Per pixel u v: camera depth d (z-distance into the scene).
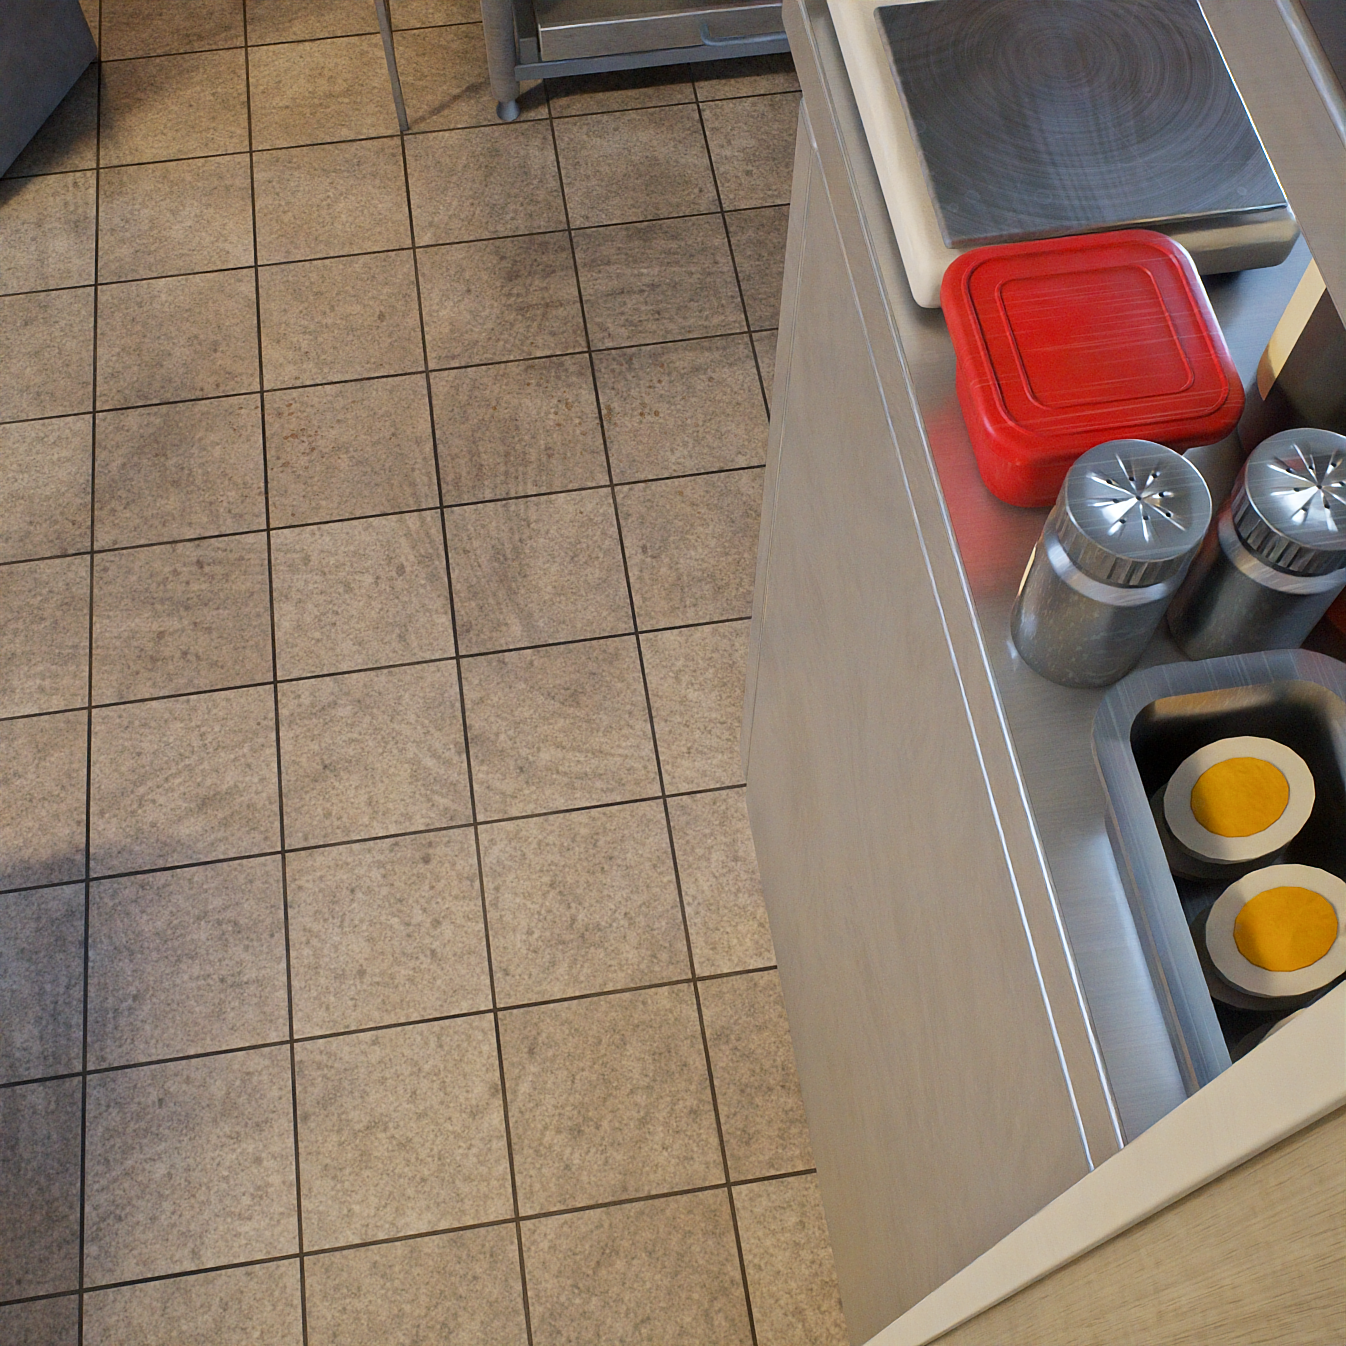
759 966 1.582
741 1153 1.497
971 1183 0.762
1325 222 0.200
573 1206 1.474
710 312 1.969
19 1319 1.427
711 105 2.134
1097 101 0.692
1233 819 0.530
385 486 1.846
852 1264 1.225
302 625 1.760
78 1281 1.442
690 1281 1.445
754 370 1.927
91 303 1.971
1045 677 0.603
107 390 1.909
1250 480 0.536
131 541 1.810
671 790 1.670
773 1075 1.532
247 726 1.702
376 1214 1.470
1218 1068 0.474
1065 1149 0.592
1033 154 0.677
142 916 1.603
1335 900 0.518
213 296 1.977
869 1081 1.023
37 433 1.879
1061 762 0.591
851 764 0.929
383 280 1.990
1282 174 0.209
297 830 1.647
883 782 0.841
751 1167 1.492
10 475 1.851
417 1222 1.467
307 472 1.855
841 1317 1.431
